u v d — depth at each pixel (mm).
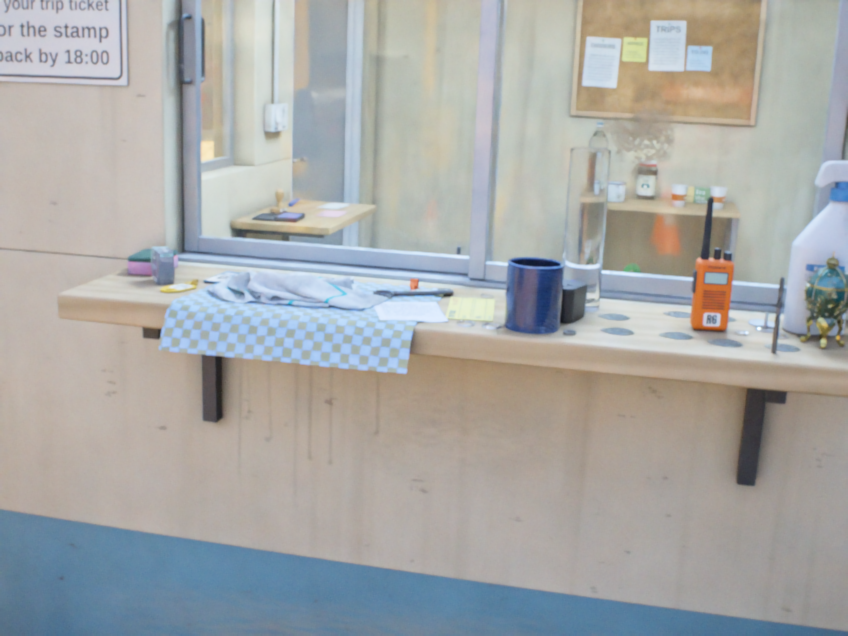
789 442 1781
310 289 1686
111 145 1943
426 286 1859
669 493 1851
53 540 2177
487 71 1788
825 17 4293
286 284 1686
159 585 2141
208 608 2127
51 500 2156
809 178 4453
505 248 4826
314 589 2059
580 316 1661
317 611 2069
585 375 1837
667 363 1496
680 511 1853
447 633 2014
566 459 1880
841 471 1772
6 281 2061
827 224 1580
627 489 1867
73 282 2027
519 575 1953
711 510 1840
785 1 4315
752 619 1868
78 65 1917
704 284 1598
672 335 1583
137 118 1918
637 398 1825
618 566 1904
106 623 2195
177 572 2124
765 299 1770
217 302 1667
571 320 1633
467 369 1884
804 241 1592
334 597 2053
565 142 4655
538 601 1955
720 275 1593
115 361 2045
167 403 2040
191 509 2083
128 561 2145
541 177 4715
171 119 1940
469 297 1786
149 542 2123
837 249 1579
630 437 1844
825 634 1843
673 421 1819
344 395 1950
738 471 1789
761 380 1471
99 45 1899
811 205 4477
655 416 1825
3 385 2119
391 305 1695
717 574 1864
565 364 1531
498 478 1918
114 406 2069
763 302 1772
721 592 1870
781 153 4457
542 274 1538
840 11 1641
